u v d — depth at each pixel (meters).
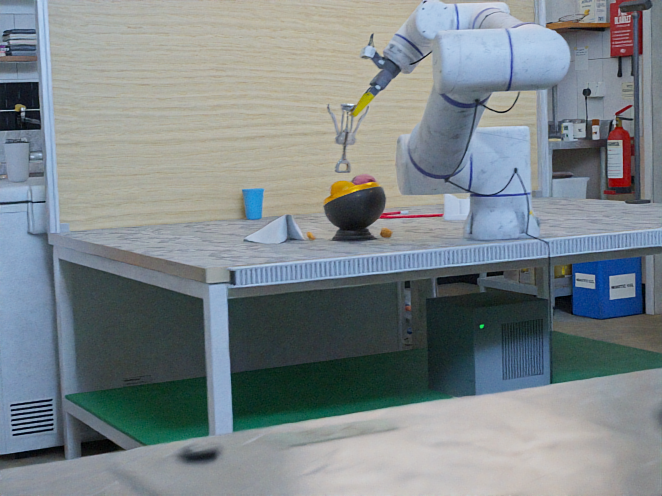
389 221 4.025
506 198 3.326
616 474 0.499
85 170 4.104
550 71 2.755
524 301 3.807
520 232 3.344
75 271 4.217
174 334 4.391
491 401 0.633
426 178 3.277
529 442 0.552
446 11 3.262
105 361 4.285
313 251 3.197
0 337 4.119
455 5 3.317
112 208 4.154
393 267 3.106
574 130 6.896
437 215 4.130
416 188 3.331
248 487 0.499
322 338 4.654
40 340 4.180
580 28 6.777
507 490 0.483
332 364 4.415
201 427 3.570
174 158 4.238
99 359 4.275
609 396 0.726
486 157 3.314
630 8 4.349
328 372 4.278
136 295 4.319
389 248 3.204
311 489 0.493
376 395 3.899
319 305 4.639
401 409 0.622
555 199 4.748
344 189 3.411
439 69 2.754
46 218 4.113
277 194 4.418
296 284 3.034
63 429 4.236
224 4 4.280
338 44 4.484
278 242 3.425
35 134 6.889
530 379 3.825
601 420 0.670
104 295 4.268
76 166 4.090
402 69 3.440
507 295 3.944
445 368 3.874
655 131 6.600
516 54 2.738
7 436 4.152
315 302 4.631
